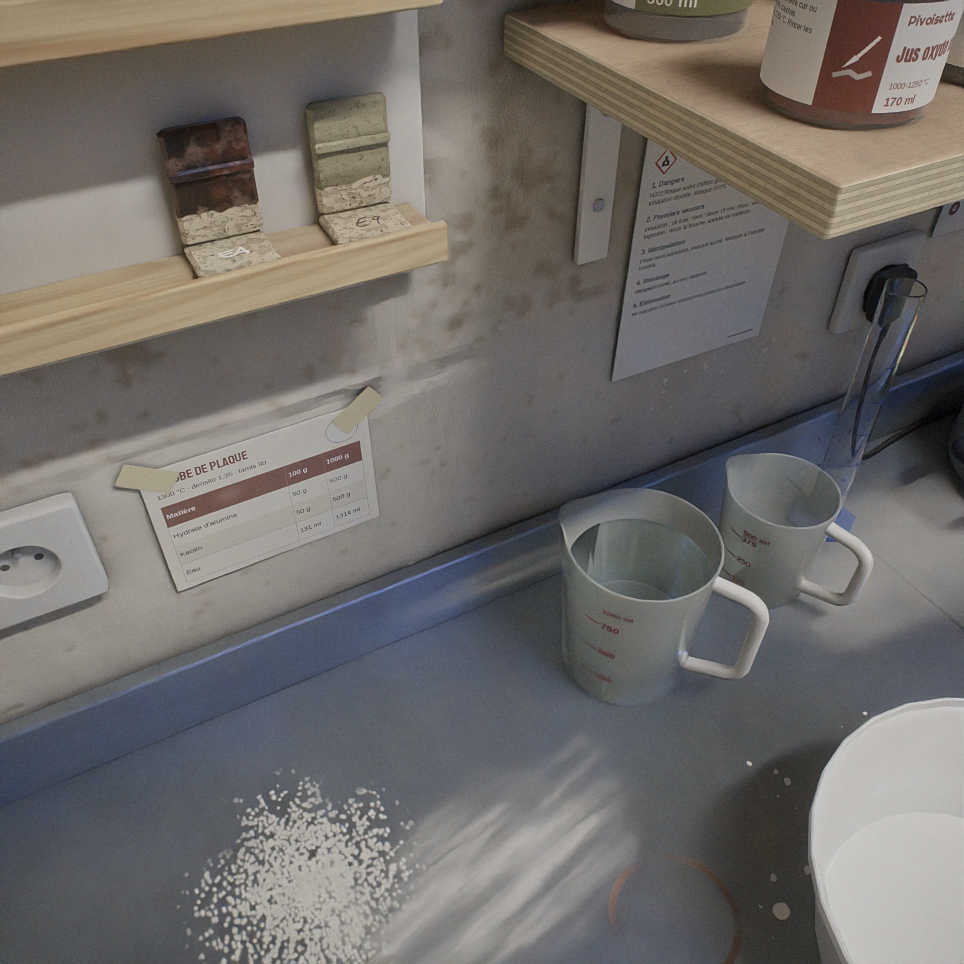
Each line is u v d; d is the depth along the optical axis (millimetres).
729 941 559
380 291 533
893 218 333
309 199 457
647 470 785
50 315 382
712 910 573
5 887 580
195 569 592
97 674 613
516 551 732
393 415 598
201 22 340
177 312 407
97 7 320
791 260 705
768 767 648
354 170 447
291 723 672
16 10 309
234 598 631
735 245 657
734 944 557
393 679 702
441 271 546
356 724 672
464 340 590
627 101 395
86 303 405
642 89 384
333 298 519
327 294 515
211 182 415
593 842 606
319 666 698
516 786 636
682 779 640
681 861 596
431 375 594
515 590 767
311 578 655
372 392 573
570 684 700
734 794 632
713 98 369
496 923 566
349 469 605
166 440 522
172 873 588
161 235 431
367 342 551
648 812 622
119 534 548
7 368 384
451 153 501
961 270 839
